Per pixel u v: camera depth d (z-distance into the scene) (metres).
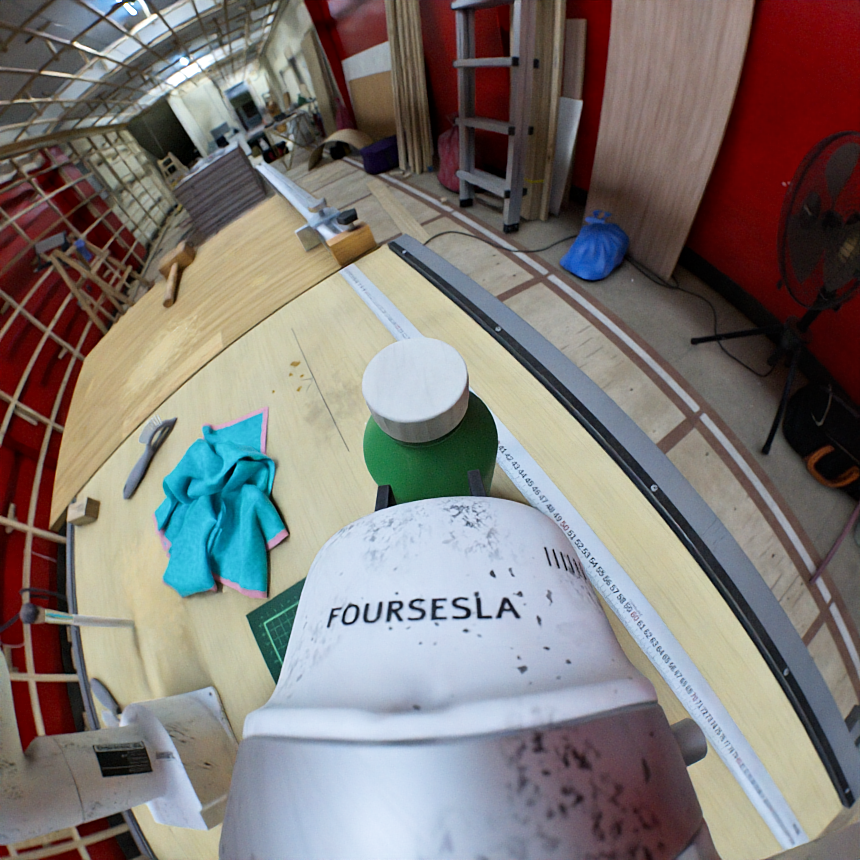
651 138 0.847
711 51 0.388
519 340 0.341
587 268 1.262
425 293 0.414
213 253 0.732
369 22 1.655
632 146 0.948
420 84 1.608
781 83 0.299
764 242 0.773
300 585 0.270
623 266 1.317
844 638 0.400
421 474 0.132
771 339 0.961
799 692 0.111
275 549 0.295
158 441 0.417
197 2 1.123
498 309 0.368
